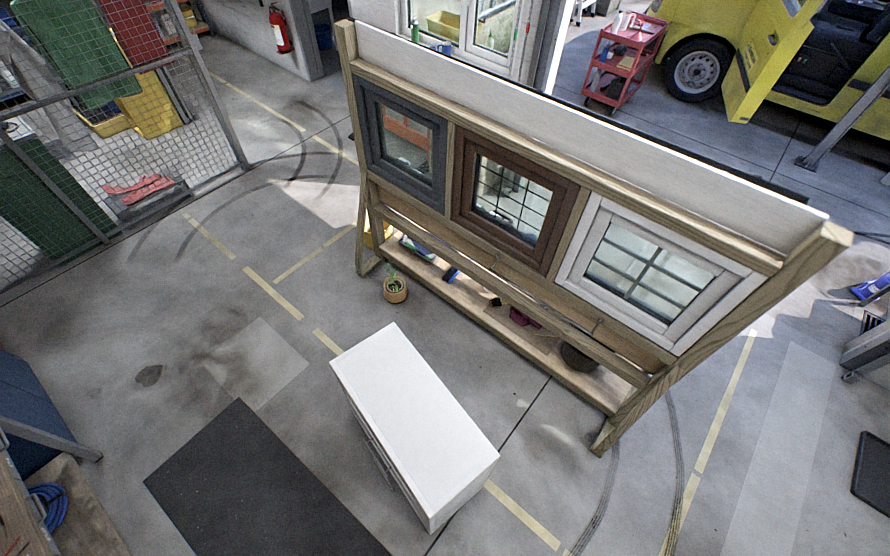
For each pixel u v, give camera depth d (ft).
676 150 4.461
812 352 8.946
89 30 7.928
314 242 10.560
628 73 13.111
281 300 9.432
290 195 11.637
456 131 5.625
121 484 7.028
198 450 7.378
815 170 12.921
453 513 6.793
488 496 7.057
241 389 8.111
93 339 8.702
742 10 12.656
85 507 6.247
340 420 7.787
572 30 19.117
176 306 9.261
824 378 8.574
